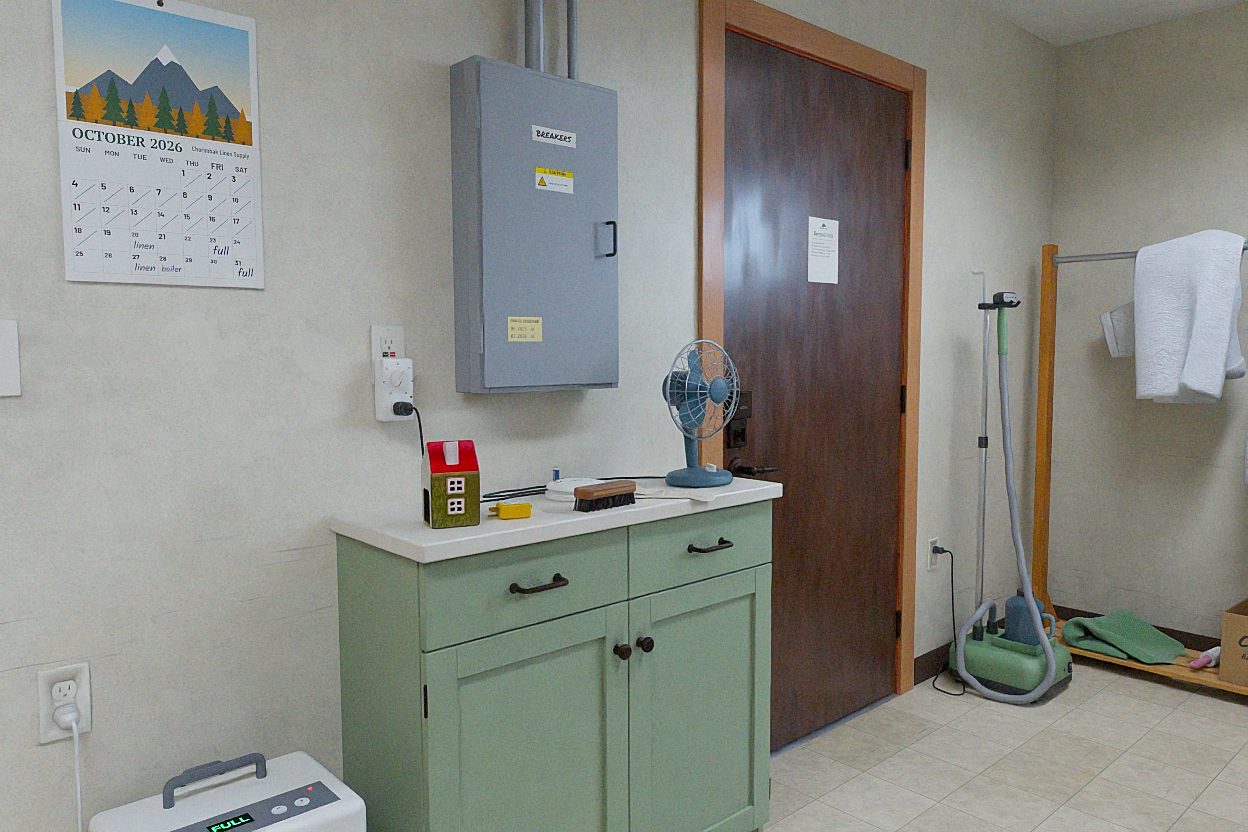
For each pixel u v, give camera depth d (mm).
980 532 3174
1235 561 3310
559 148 1854
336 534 1676
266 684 1605
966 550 3384
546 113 1826
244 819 1321
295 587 1631
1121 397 3571
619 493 1727
